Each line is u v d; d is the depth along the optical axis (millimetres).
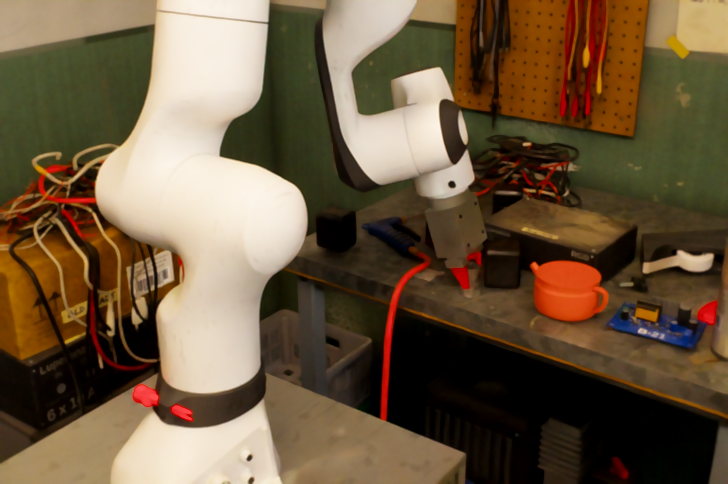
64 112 1797
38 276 1479
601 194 1789
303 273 1529
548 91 1794
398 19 1054
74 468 1074
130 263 1620
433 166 1199
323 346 1641
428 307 1383
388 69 2034
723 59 1588
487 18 1827
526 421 1633
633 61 1671
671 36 1628
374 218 1679
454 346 2105
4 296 1460
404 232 1597
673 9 1615
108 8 1827
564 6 1720
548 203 1560
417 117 1183
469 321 1343
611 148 1768
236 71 873
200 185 880
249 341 974
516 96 1841
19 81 1702
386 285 1422
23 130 1732
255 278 896
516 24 1792
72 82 1796
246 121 2223
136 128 918
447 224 1317
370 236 1600
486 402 1684
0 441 1603
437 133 1172
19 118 1719
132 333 1658
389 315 1398
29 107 1731
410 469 1068
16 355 1498
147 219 914
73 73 1794
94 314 1585
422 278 1440
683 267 1434
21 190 1758
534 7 1757
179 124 899
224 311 927
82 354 1569
